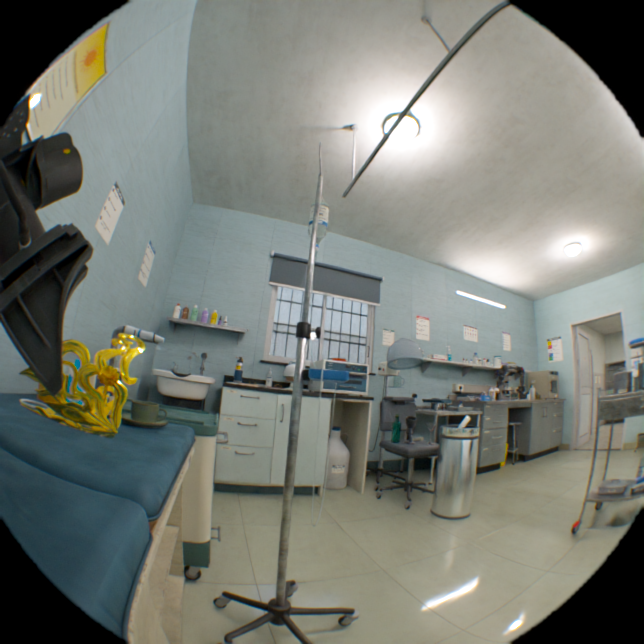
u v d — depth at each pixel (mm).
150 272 1924
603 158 1254
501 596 614
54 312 162
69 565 88
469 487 1619
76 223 816
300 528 1456
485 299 3959
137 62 711
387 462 2903
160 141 1401
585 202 1856
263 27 1024
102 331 1247
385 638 525
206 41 1075
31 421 366
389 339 3226
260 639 504
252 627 495
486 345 3771
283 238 3056
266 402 2071
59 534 120
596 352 5453
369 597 803
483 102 1336
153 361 2376
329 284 3093
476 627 456
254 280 2854
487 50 931
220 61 1247
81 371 177
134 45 592
